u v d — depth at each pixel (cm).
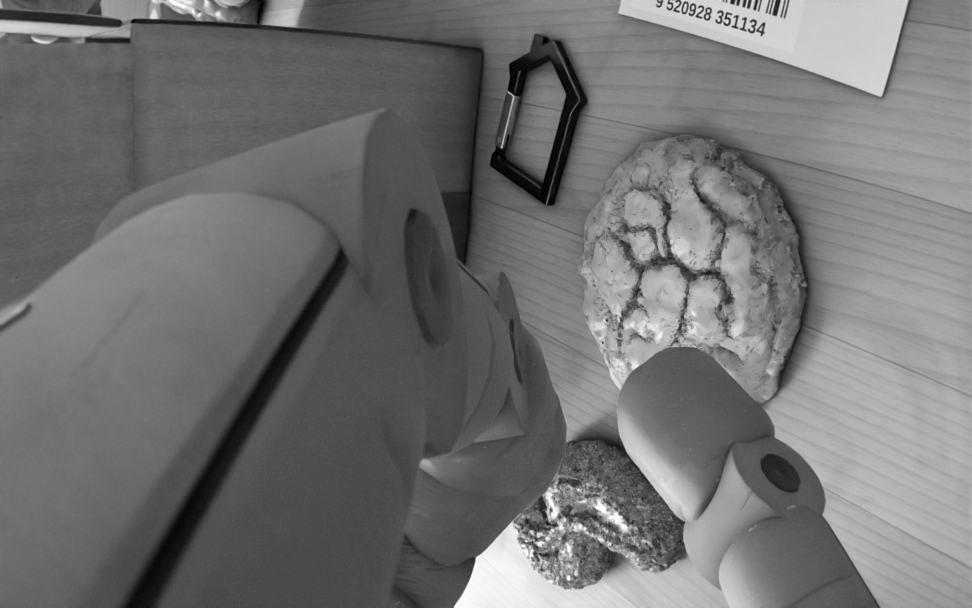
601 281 21.5
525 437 8.6
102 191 18.3
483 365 5.8
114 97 17.8
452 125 27.3
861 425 16.4
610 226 21.4
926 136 14.1
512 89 25.5
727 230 17.8
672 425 11.0
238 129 21.0
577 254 24.5
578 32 23.1
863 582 8.5
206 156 20.5
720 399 10.9
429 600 9.4
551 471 9.7
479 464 8.4
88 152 17.6
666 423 11.1
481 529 9.4
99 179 18.1
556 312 25.8
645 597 23.5
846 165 16.0
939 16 13.4
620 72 21.8
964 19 12.9
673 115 20.3
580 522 23.6
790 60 16.8
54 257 17.6
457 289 5.0
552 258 25.6
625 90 21.8
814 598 8.1
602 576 25.3
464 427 6.1
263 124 21.6
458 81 26.8
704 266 18.4
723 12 18.2
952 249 14.0
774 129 17.6
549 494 24.9
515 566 29.9
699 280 18.4
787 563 8.6
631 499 22.0
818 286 17.1
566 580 24.8
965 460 14.0
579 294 24.7
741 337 17.9
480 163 28.5
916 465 15.1
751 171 17.7
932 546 14.8
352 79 23.5
